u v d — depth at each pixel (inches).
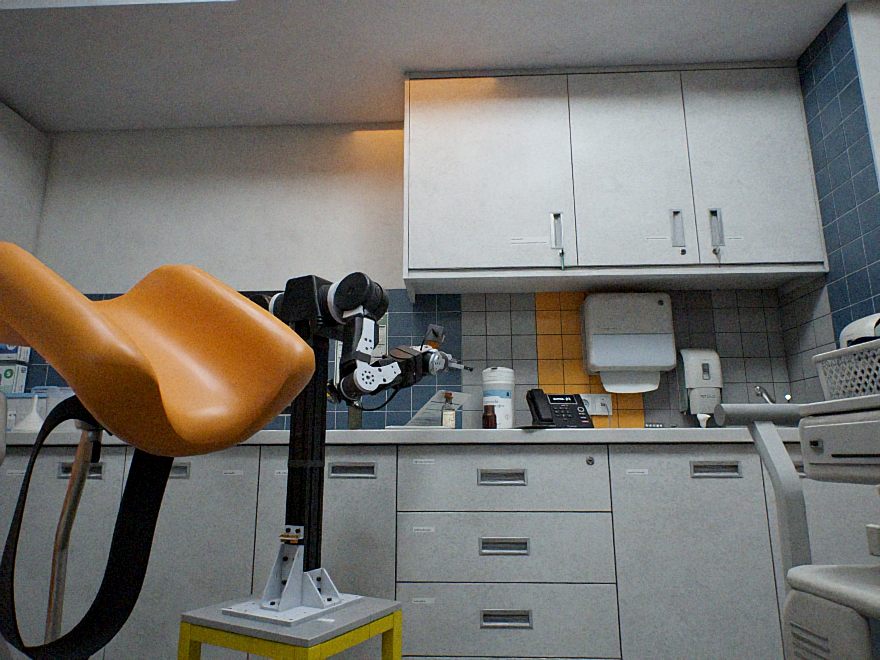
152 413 15.21
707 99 82.22
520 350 88.57
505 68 84.76
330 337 53.96
